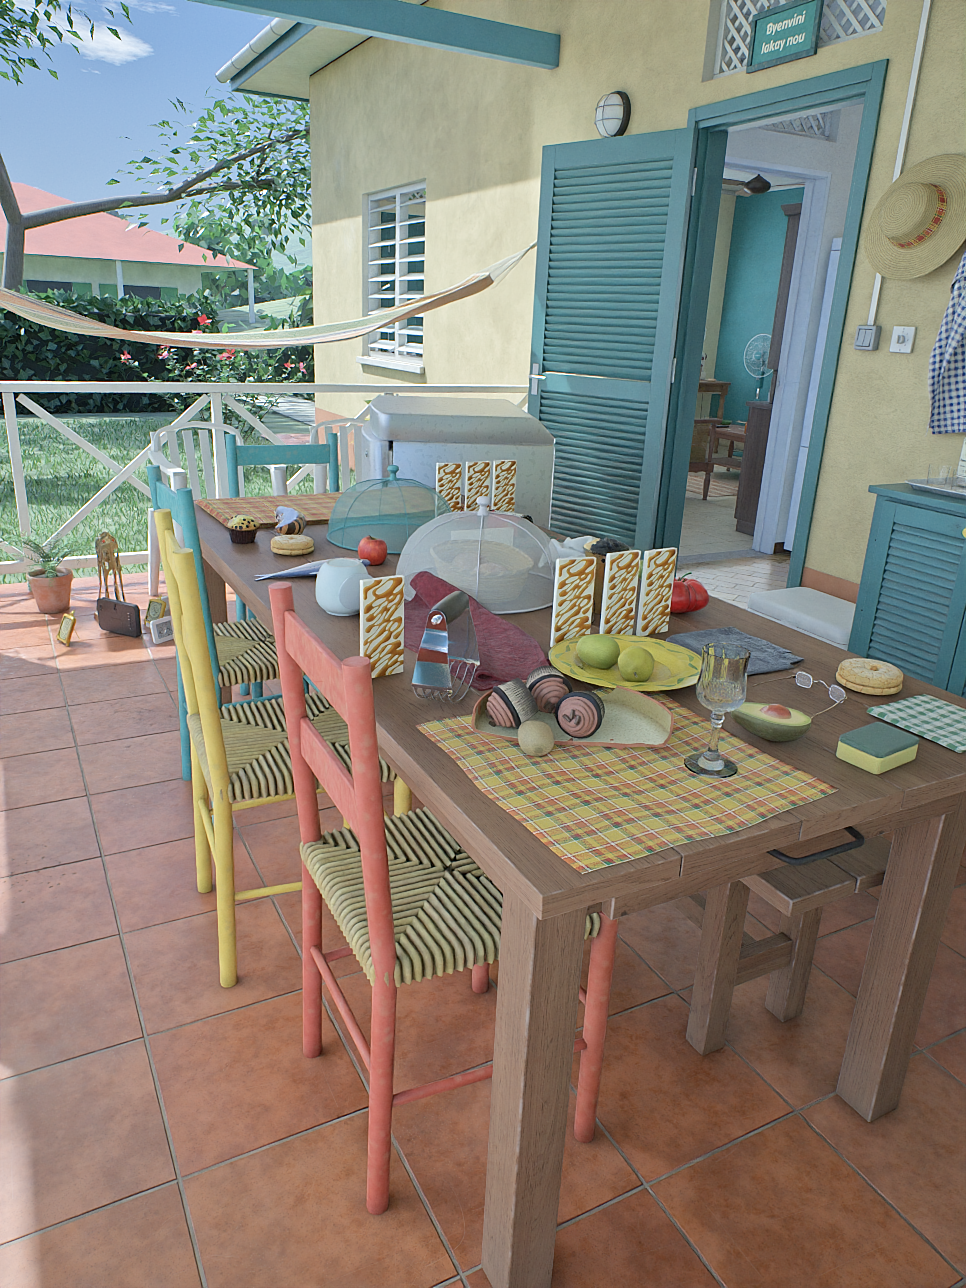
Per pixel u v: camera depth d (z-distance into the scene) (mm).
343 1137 1508
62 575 4003
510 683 1213
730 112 3615
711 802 1098
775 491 5450
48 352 11304
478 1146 1502
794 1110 1602
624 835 1018
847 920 2123
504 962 1117
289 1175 1438
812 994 1881
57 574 3962
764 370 9857
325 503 2607
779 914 2134
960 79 2797
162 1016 1746
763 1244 1362
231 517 2374
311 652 1253
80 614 3955
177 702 3125
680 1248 1351
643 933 2046
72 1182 1410
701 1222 1392
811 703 1407
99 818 2404
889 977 1501
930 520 2582
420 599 1786
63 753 2739
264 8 3916
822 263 5028
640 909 1075
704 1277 1311
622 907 1059
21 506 4108
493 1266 1269
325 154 7606
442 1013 1785
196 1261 1304
